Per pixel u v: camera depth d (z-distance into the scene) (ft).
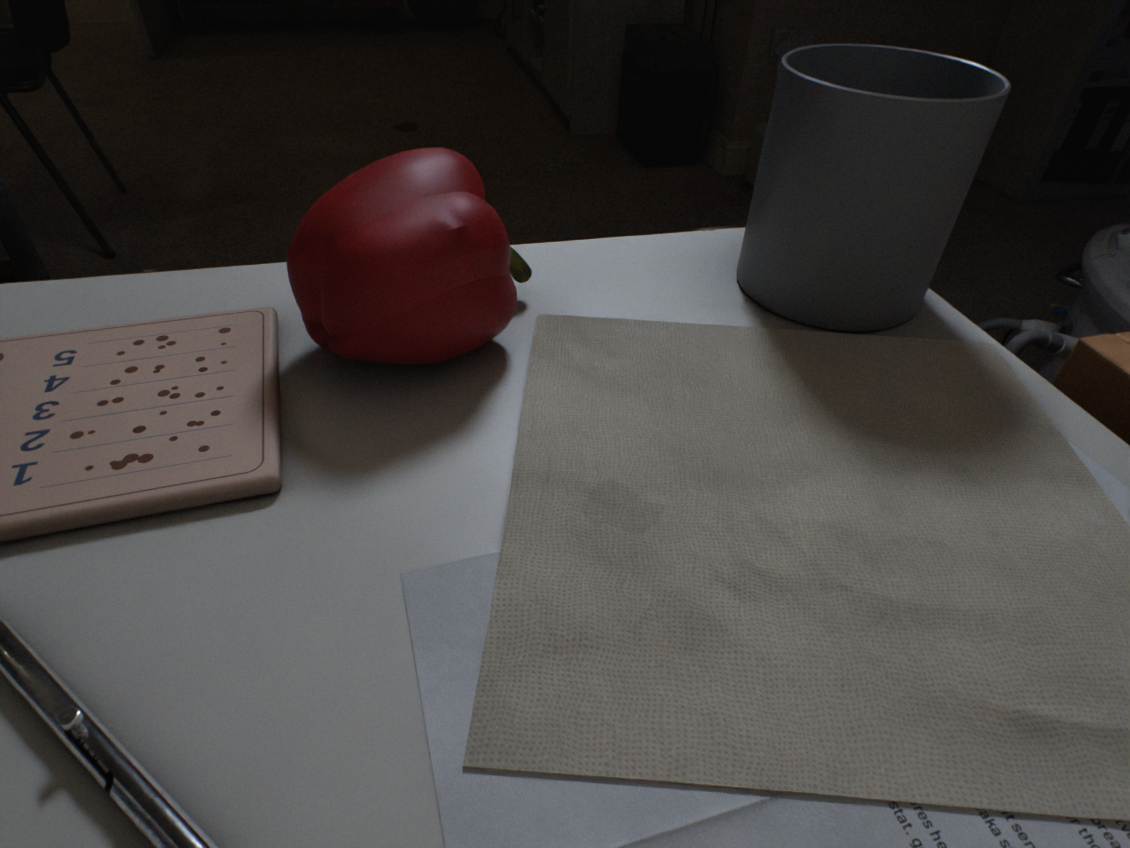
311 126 9.629
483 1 15.184
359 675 0.608
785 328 1.065
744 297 1.132
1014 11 8.146
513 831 0.517
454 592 0.676
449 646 0.631
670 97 8.366
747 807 0.535
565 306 1.092
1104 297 3.975
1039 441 0.874
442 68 12.162
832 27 7.961
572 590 0.678
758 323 1.073
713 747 0.566
